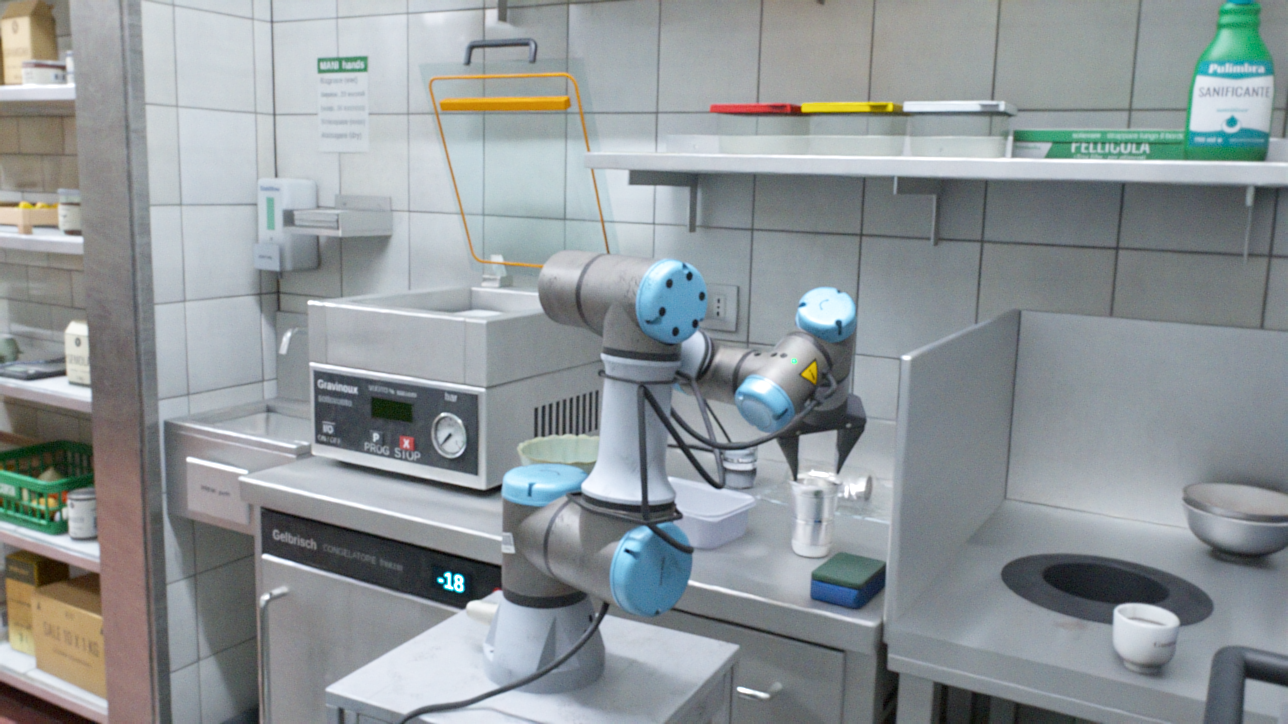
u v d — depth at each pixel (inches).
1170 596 51.44
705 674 44.60
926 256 69.42
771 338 75.48
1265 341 59.88
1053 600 50.74
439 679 43.47
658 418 39.24
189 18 88.39
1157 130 58.63
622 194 80.00
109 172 85.83
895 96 69.21
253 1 93.70
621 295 38.57
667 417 39.01
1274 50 58.75
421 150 88.90
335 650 66.71
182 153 89.08
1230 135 52.24
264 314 98.03
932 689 47.64
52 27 98.16
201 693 96.19
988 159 55.95
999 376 62.86
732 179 75.47
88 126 86.45
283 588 68.14
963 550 58.09
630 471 39.07
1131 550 58.90
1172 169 51.79
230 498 84.82
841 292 72.52
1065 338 65.06
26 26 96.83
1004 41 65.52
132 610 91.28
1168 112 61.61
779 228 74.18
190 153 89.73
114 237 86.50
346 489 65.93
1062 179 54.33
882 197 70.39
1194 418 62.10
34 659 107.28
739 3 73.65
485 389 63.73
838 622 48.80
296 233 88.59
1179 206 61.93
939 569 54.71
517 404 66.51
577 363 71.93
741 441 76.66
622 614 55.20
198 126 90.14
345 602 65.76
